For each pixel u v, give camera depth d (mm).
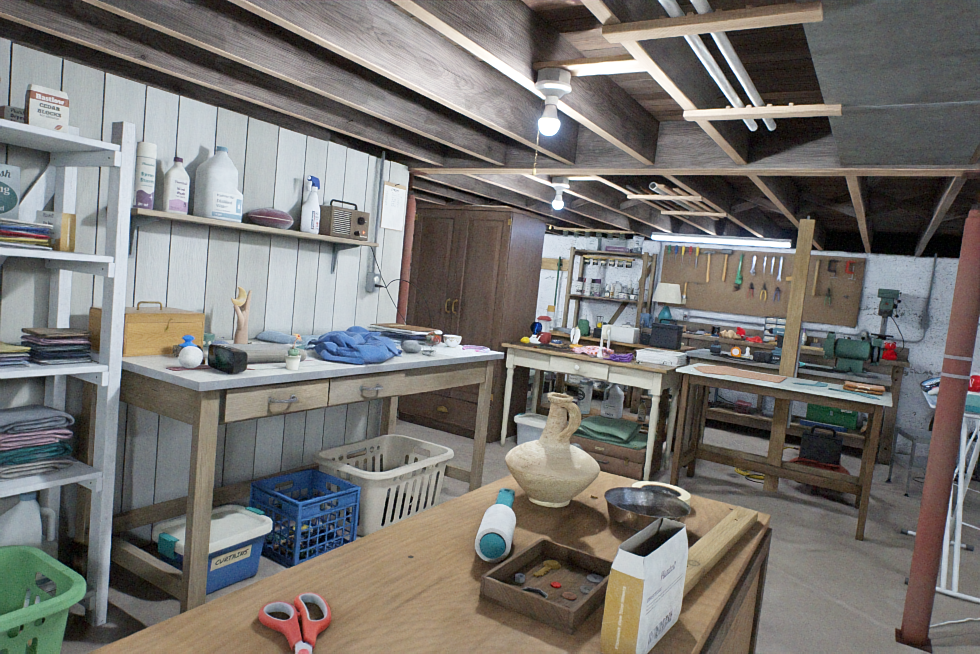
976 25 1266
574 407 1162
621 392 5215
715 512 1240
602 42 2085
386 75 2018
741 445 5705
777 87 2341
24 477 1914
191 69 2292
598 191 4489
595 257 7155
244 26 1999
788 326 4314
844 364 4445
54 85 2153
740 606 985
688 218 5037
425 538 982
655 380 4198
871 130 2055
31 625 1541
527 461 1147
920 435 4676
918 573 2492
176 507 2650
